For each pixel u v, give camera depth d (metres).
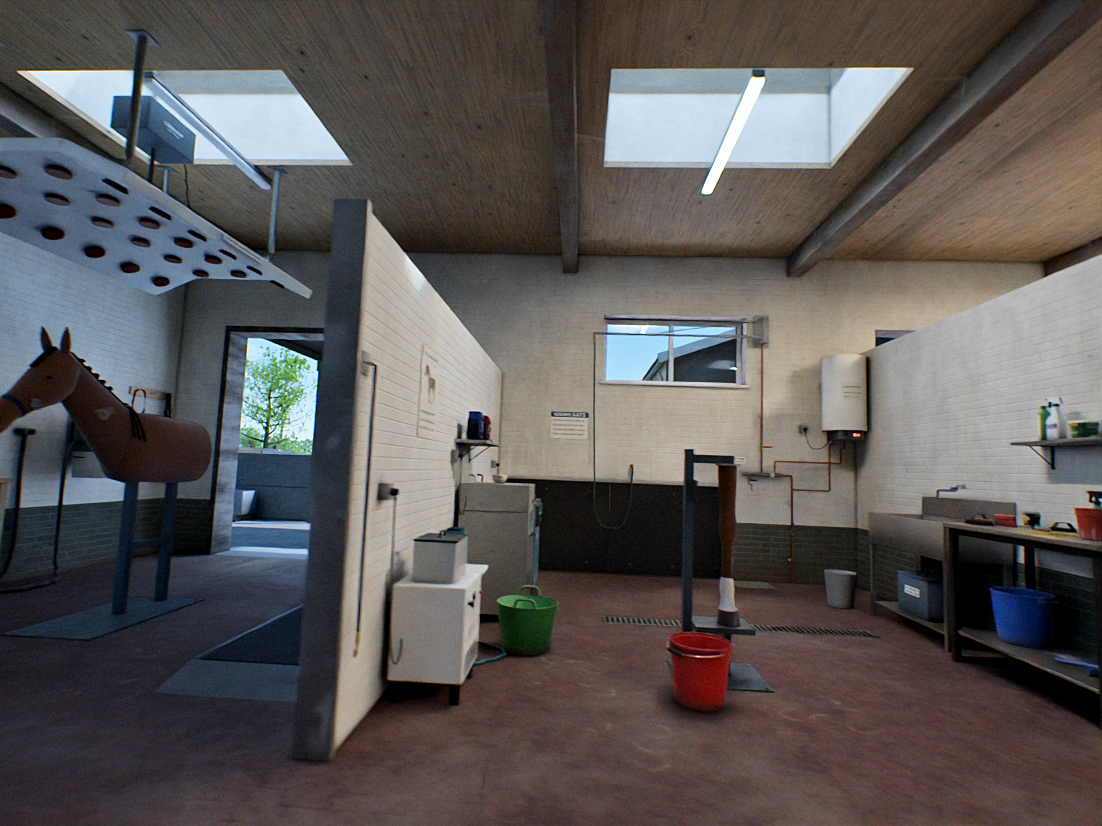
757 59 3.538
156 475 4.361
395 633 2.853
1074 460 3.615
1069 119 3.999
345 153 4.809
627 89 4.917
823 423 6.287
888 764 2.403
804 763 2.384
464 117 4.246
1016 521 4.077
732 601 3.375
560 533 6.585
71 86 4.335
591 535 6.562
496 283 6.916
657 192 5.274
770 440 6.556
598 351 6.766
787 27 3.276
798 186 5.066
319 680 2.291
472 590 3.026
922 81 3.676
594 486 6.506
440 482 3.969
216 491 6.874
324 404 2.397
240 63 3.754
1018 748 2.595
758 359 6.650
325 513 2.354
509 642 3.633
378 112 4.225
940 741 2.635
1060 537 3.074
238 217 6.188
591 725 2.661
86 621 3.939
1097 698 3.250
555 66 3.340
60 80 4.244
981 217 5.522
